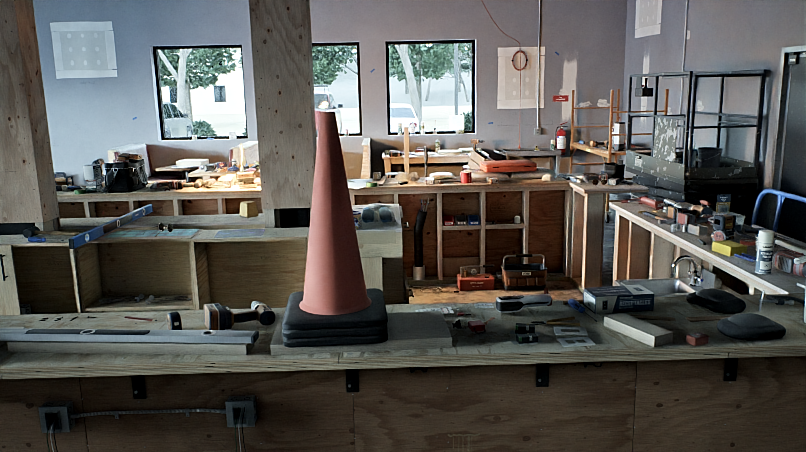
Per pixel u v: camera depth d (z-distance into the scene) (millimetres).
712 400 2696
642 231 4739
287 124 4163
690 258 3540
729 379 2672
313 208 2292
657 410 2699
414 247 6318
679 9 8426
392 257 4025
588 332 2419
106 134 10430
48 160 4337
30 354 2327
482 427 2697
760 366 2671
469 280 6094
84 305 4089
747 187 6943
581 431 2710
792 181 6244
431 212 6343
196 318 2661
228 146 10509
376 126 10499
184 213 6292
